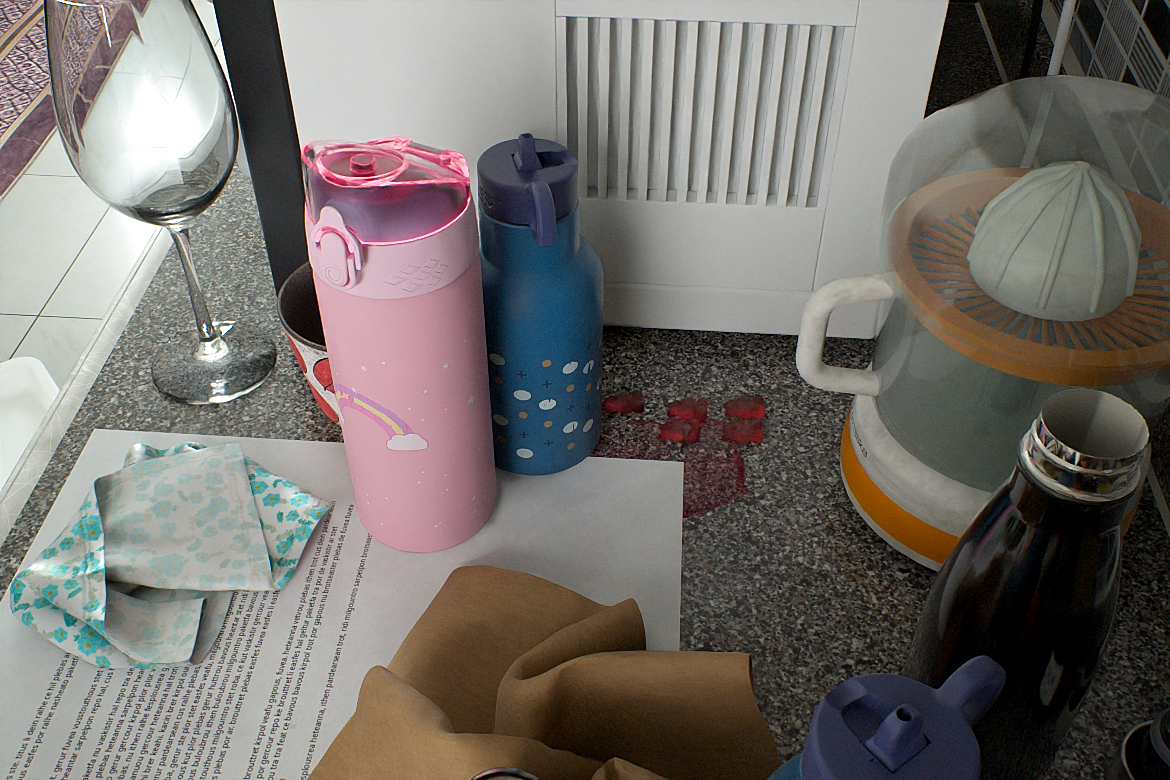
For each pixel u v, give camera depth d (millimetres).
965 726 327
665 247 652
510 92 597
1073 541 389
